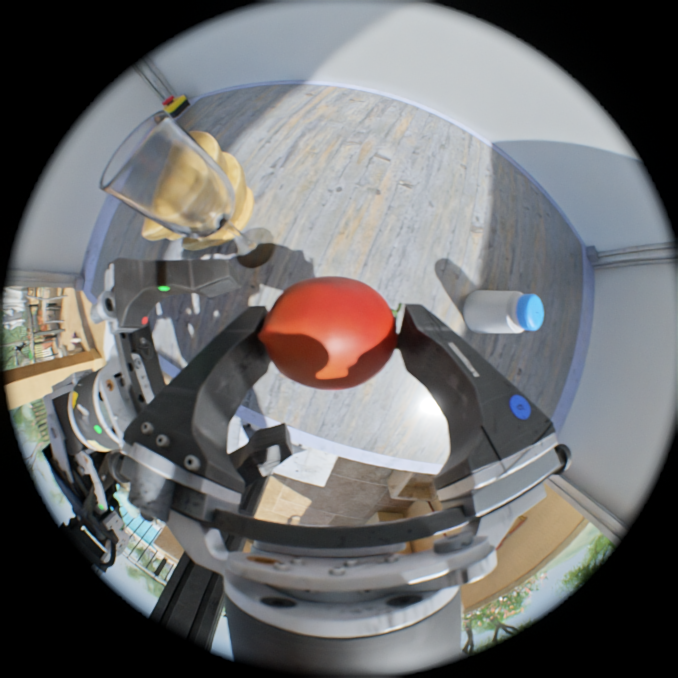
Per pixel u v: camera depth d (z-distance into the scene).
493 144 0.226
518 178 0.235
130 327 0.072
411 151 0.229
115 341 0.065
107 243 0.208
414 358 0.088
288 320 0.073
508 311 0.173
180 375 0.057
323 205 0.235
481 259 0.249
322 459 0.514
